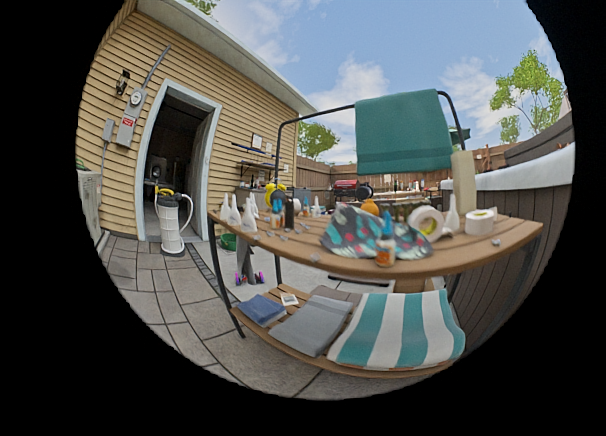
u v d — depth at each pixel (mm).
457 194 328
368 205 456
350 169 5211
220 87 1848
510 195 197
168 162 3277
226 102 1974
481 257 76
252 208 421
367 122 586
